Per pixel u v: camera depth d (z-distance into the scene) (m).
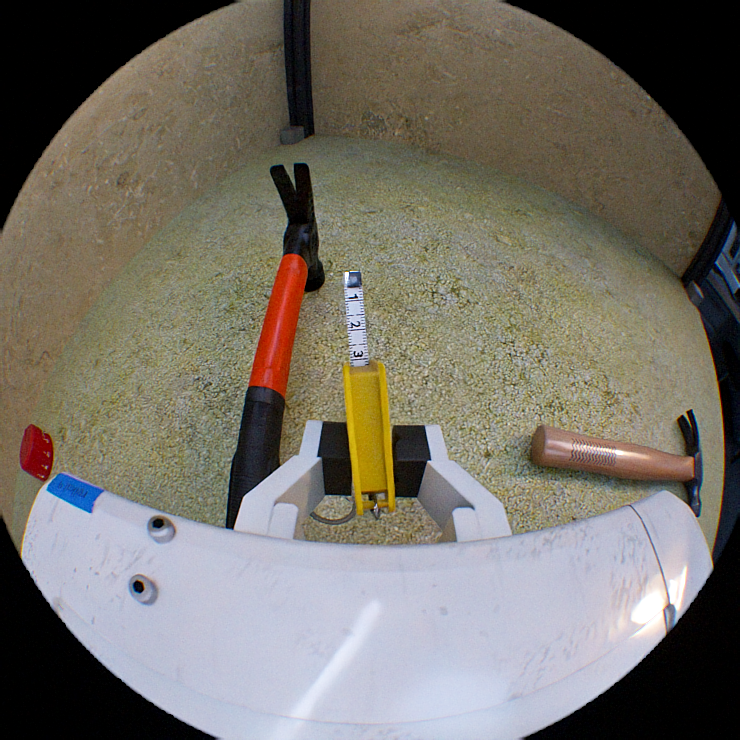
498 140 0.417
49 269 0.188
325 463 0.083
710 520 0.145
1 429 0.131
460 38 0.238
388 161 0.452
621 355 0.266
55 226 0.168
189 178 0.362
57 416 0.212
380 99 0.426
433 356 0.257
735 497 0.656
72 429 0.208
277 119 0.456
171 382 0.240
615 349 0.269
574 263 0.337
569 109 0.277
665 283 0.357
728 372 0.708
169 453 0.209
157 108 0.209
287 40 0.284
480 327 0.274
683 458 0.178
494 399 0.239
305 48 0.319
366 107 0.451
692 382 0.252
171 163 0.309
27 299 0.163
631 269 0.354
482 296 0.293
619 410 0.234
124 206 0.273
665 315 0.310
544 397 0.240
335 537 0.188
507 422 0.229
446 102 0.388
